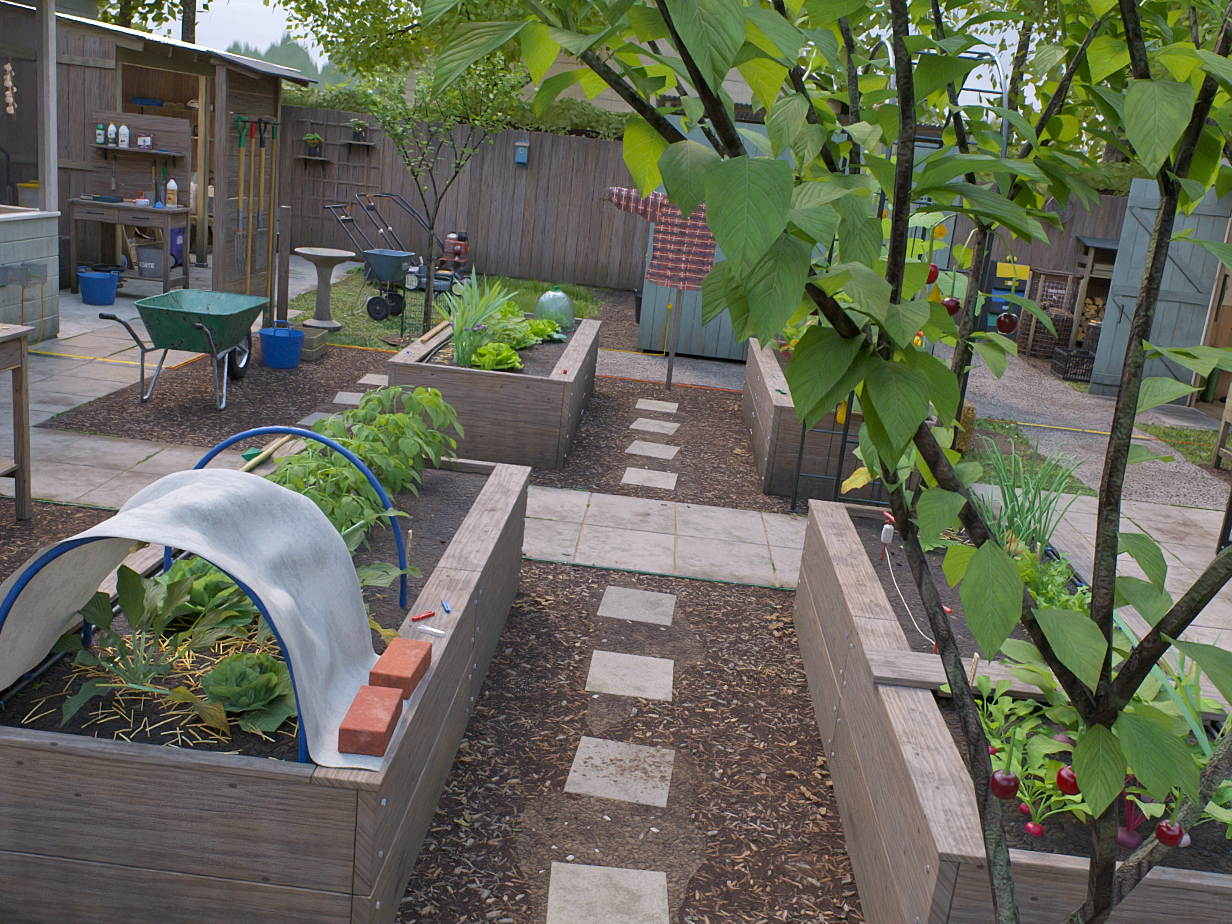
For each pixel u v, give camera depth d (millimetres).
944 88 1380
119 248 10835
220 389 7471
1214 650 752
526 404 6396
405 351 6681
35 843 2363
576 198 14637
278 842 2334
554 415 6404
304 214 14833
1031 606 826
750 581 5079
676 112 10779
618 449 7067
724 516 5966
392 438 4265
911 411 659
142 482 5500
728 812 3262
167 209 10163
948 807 2428
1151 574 788
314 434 3113
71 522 4897
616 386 8927
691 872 2969
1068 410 10006
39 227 8037
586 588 4797
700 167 656
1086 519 6651
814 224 550
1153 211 10420
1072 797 2333
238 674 2542
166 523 2367
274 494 2656
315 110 14526
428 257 9601
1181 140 856
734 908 2845
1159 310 10616
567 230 14740
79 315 9399
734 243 497
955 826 2359
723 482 6596
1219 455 8307
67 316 9303
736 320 547
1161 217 822
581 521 5636
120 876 2372
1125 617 3659
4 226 7612
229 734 2462
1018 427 8922
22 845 2365
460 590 3294
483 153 14574
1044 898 2282
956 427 4753
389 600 3264
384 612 3182
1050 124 1367
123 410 6722
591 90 779
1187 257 10479
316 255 9614
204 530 2459
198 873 2361
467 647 3386
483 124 9213
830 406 658
